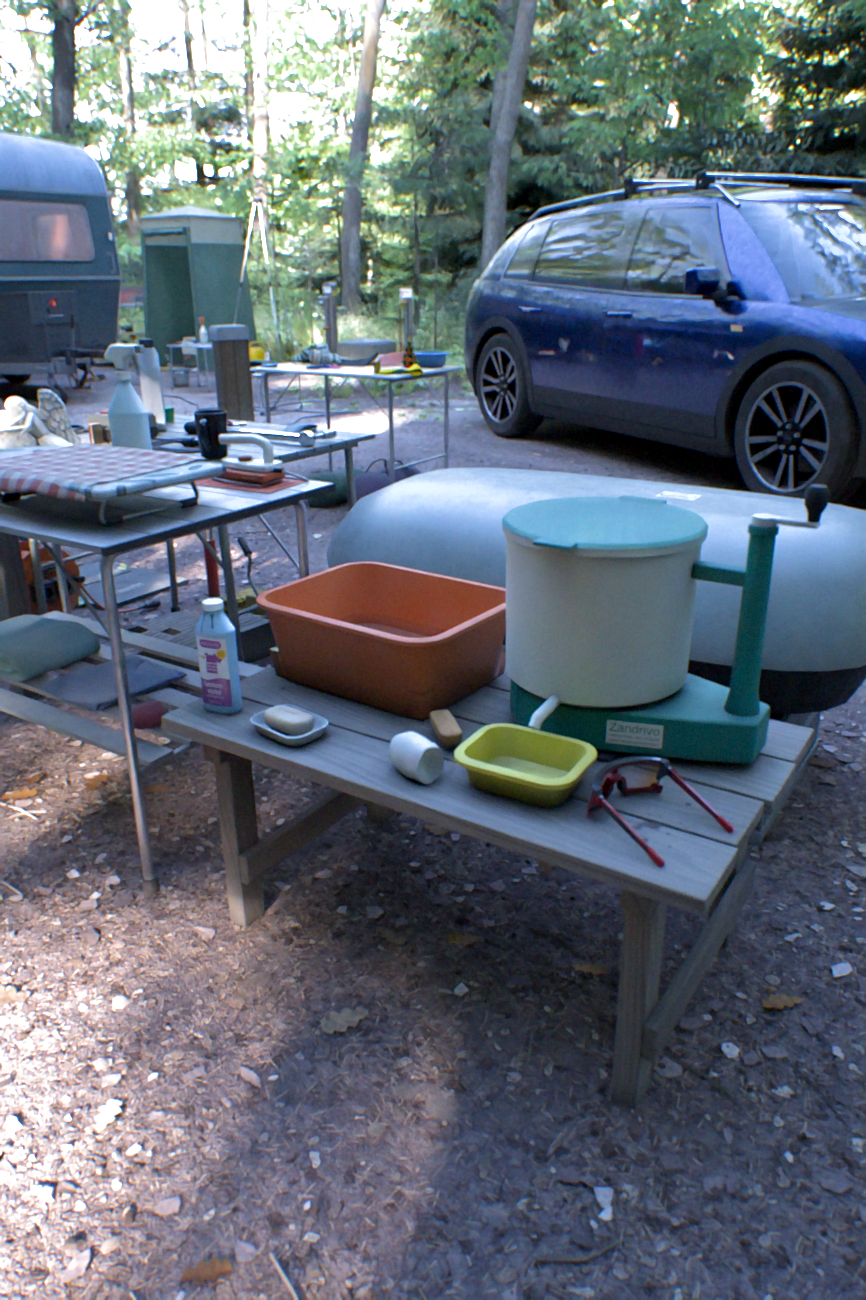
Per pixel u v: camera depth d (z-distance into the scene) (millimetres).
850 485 4486
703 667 1878
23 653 2150
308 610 1856
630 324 5496
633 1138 1333
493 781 1372
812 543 1836
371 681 1640
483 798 1379
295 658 1740
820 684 1846
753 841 2008
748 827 1306
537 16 11436
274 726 1557
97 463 1814
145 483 1652
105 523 1668
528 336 6446
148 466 1773
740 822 1314
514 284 6601
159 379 2783
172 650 2324
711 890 1171
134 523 1697
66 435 2263
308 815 1834
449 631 1569
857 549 1829
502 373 6920
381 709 1667
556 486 2275
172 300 12630
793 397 4753
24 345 8976
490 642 1707
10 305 8853
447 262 17831
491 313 6851
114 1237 1195
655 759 1361
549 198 16638
